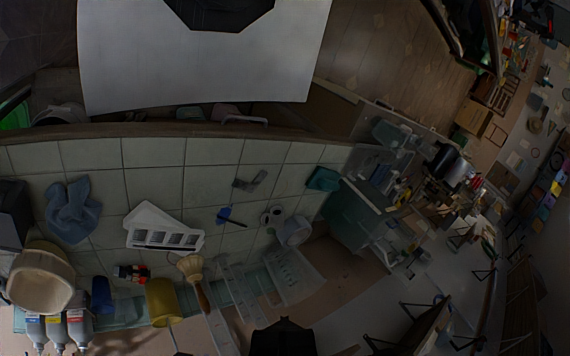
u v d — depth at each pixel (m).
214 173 0.398
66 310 0.309
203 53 0.321
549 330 0.494
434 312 0.641
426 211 1.764
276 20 0.341
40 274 0.261
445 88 2.423
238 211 0.503
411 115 2.348
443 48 1.832
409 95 2.059
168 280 0.524
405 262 0.785
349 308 0.752
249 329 0.582
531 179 2.351
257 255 0.696
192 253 0.516
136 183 0.319
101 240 0.338
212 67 0.347
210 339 0.513
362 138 0.679
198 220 0.453
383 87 1.765
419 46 1.632
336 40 1.236
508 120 2.671
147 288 0.475
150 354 0.401
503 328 0.740
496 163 2.982
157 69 0.297
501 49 1.050
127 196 0.322
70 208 0.234
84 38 0.192
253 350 0.115
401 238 0.921
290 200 0.584
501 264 1.444
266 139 0.411
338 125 0.678
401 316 0.766
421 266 0.792
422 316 0.718
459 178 1.029
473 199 2.802
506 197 2.826
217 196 0.439
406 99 2.076
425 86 2.117
